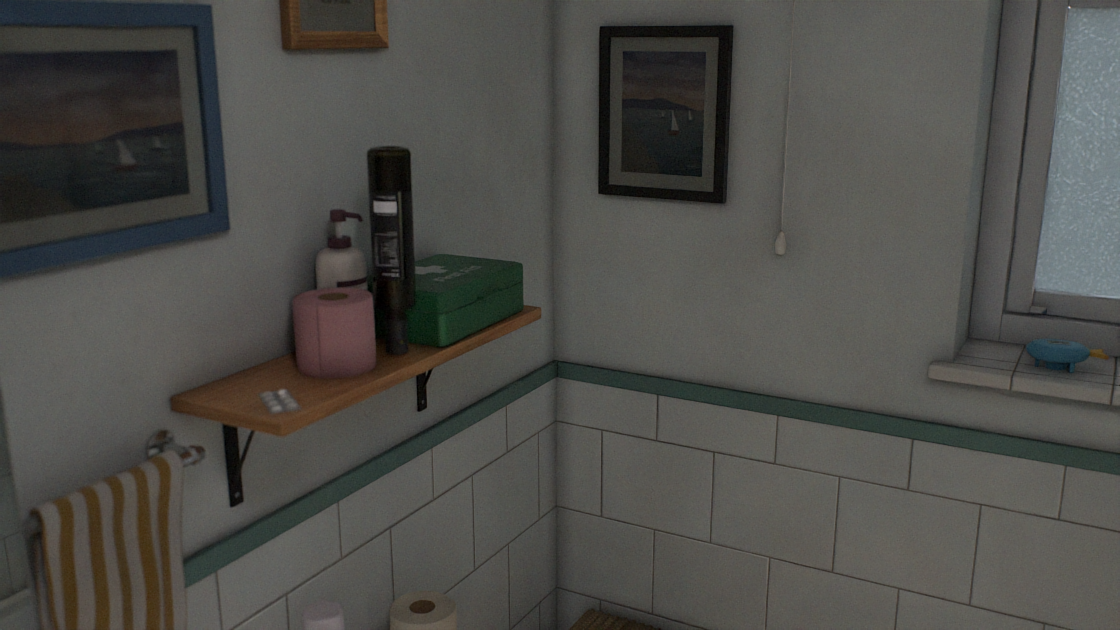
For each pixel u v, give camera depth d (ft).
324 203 5.023
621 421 7.101
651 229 6.704
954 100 5.648
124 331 4.100
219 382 4.515
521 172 6.598
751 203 6.338
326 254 4.865
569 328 7.179
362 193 5.262
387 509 5.723
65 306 3.856
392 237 4.699
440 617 5.451
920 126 5.763
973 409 5.976
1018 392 5.835
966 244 5.857
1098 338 6.083
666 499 7.069
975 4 5.490
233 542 4.699
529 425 7.027
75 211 3.800
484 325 5.303
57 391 3.871
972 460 6.007
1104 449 5.684
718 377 6.714
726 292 6.552
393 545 5.815
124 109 3.927
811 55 5.962
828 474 6.457
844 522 6.479
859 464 6.344
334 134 5.024
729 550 6.922
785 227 6.269
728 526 6.884
